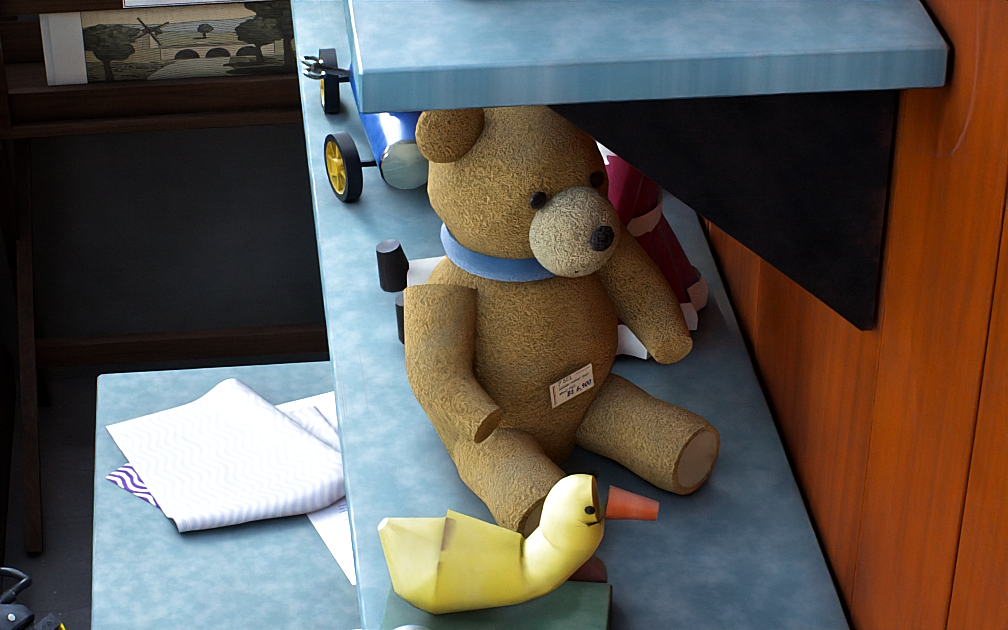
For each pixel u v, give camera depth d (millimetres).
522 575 1280
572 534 1261
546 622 1303
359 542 1396
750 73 1083
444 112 1329
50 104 3286
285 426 2397
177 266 3871
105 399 2465
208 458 2374
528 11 1112
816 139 1194
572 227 1330
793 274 1234
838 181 1208
